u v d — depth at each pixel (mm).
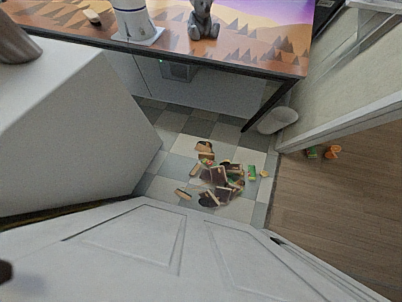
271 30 763
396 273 916
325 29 1341
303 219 1033
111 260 270
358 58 782
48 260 232
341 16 1159
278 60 654
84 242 314
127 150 733
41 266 218
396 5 602
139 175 1041
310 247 961
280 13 847
